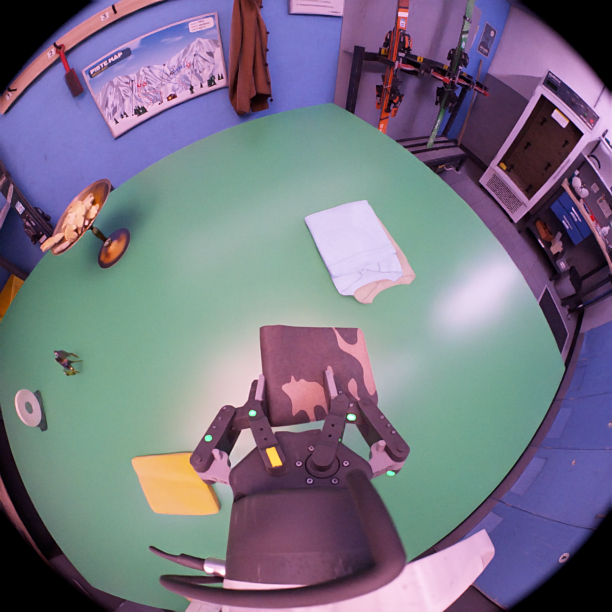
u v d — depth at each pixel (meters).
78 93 0.258
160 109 0.636
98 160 0.631
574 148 0.529
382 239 0.392
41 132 0.250
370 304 0.378
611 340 0.577
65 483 0.193
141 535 0.194
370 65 0.873
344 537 0.051
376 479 0.278
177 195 0.464
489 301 0.387
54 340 0.326
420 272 0.403
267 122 0.585
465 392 0.325
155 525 0.215
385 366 0.343
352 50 0.738
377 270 0.386
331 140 0.546
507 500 0.603
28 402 0.208
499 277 0.409
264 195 0.458
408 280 0.393
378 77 0.984
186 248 0.410
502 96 1.046
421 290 0.390
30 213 0.407
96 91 0.330
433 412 0.315
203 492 0.247
